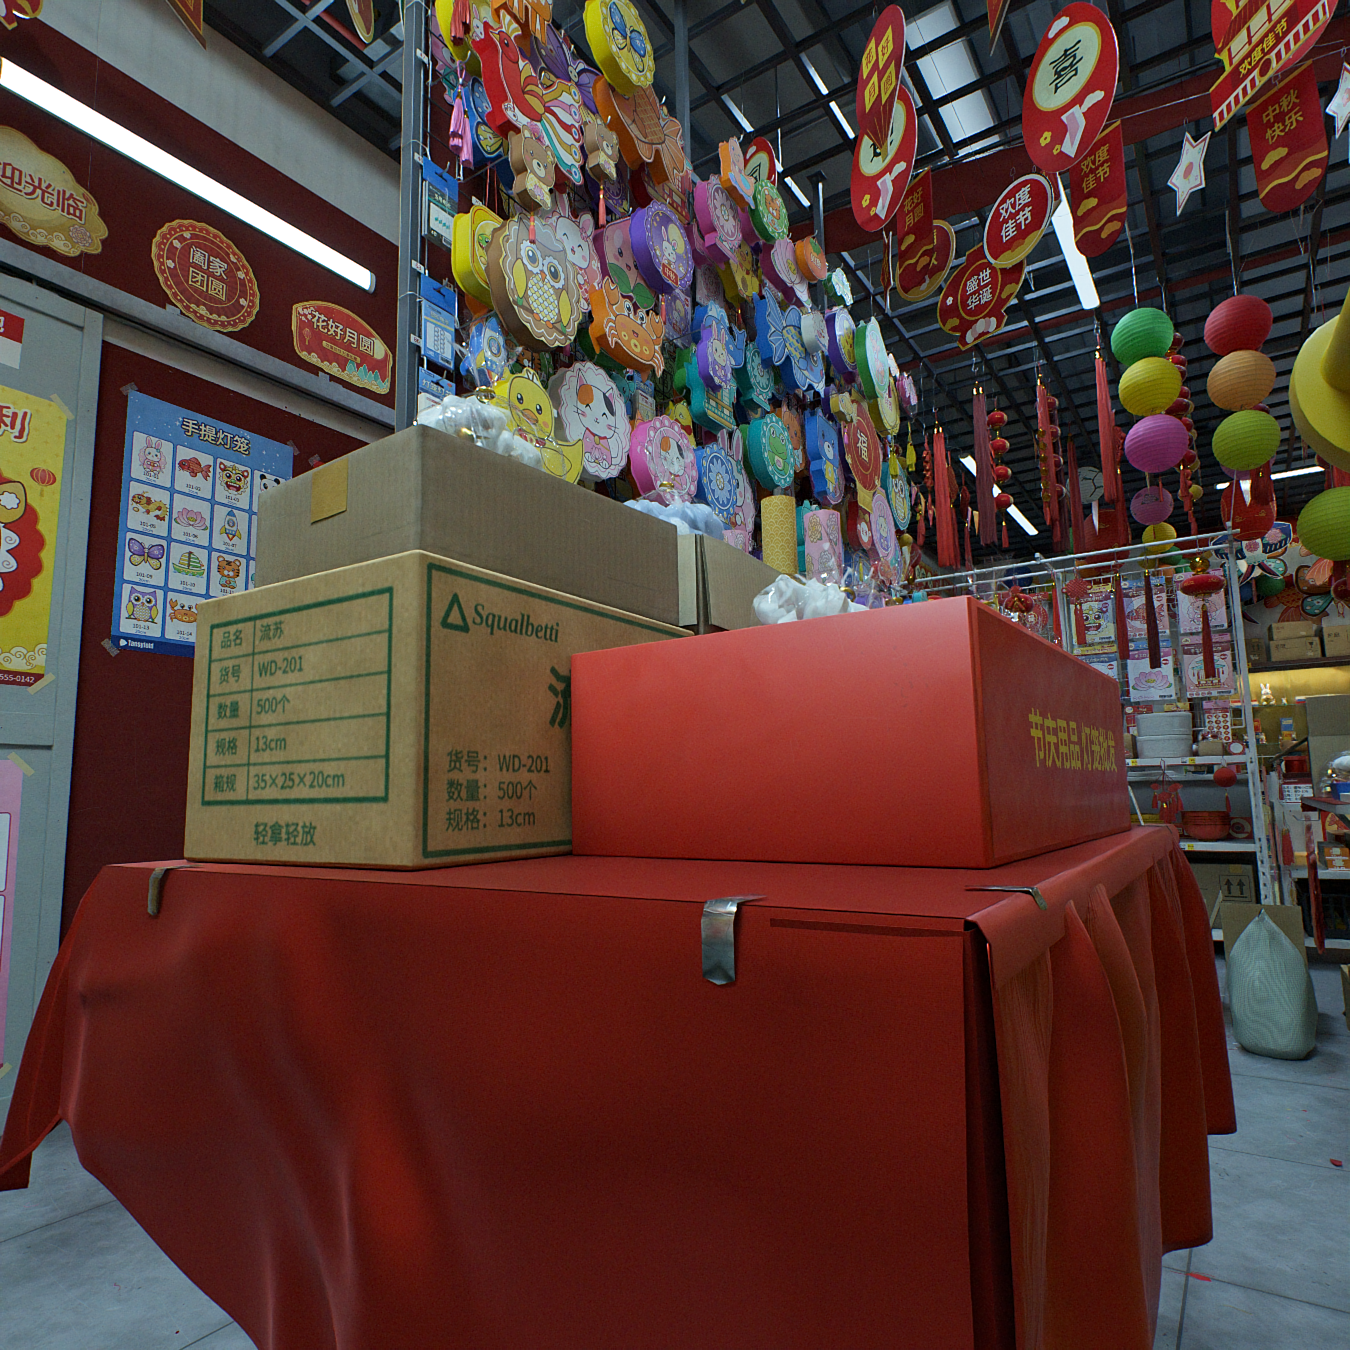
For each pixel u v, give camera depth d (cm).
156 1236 49.5
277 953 46.7
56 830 218.7
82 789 230.1
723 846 55.8
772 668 54.9
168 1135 49.2
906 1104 27.6
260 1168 45.5
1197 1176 66.7
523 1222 34.7
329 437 304.2
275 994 46.0
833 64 366.9
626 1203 32.6
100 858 232.2
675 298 236.8
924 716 48.8
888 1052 28.4
